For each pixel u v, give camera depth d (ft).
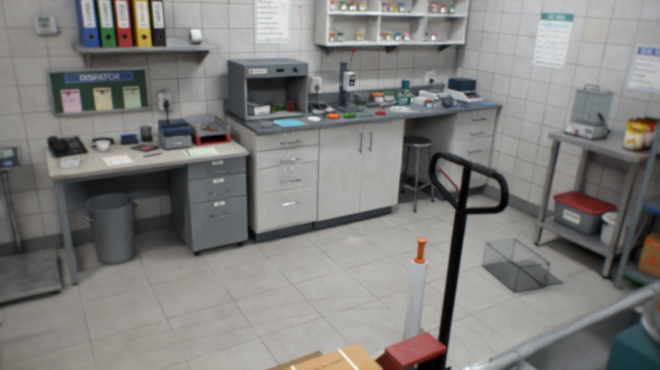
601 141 11.194
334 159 12.499
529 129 14.190
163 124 11.007
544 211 12.416
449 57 16.047
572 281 11.151
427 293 10.475
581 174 12.787
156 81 11.641
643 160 10.195
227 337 8.894
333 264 11.475
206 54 11.376
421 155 15.829
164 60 11.583
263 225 12.039
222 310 9.648
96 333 8.866
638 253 11.834
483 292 10.591
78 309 9.511
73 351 8.404
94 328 8.995
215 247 12.040
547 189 12.202
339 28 13.628
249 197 12.150
